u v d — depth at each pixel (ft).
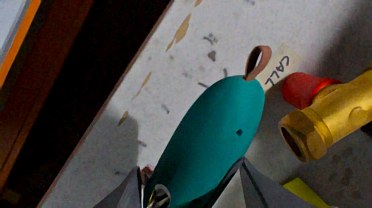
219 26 0.824
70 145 3.293
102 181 0.879
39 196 3.250
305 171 0.987
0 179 2.557
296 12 0.850
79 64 3.100
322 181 1.008
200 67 0.843
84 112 3.230
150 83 0.831
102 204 0.553
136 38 3.130
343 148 0.989
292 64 0.884
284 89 0.874
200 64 0.841
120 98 0.828
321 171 0.997
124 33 3.098
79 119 3.239
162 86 0.839
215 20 0.818
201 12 0.807
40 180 3.334
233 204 0.972
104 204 0.552
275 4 0.834
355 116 0.664
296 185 0.927
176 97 0.853
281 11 0.842
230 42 0.840
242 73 0.868
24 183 3.313
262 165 0.954
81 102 3.198
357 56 0.915
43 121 3.182
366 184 1.042
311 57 0.891
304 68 0.896
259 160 0.948
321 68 0.905
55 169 3.332
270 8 0.835
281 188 0.537
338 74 0.919
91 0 2.331
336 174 1.010
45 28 2.293
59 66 2.412
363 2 0.875
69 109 3.196
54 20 2.289
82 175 0.864
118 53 3.137
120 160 0.872
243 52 0.853
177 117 0.868
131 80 0.820
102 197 0.891
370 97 0.665
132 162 0.880
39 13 2.012
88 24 3.020
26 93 2.386
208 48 0.834
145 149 0.876
